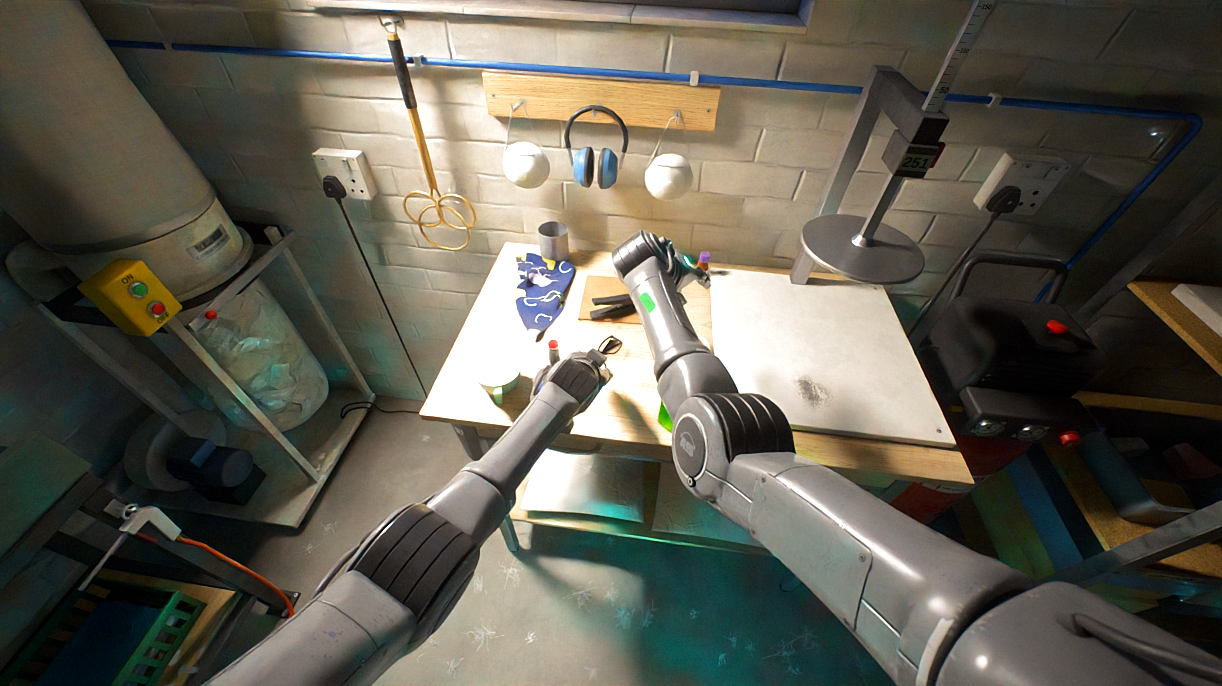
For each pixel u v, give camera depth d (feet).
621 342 3.297
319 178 4.061
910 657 0.690
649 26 2.918
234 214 4.487
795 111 3.166
